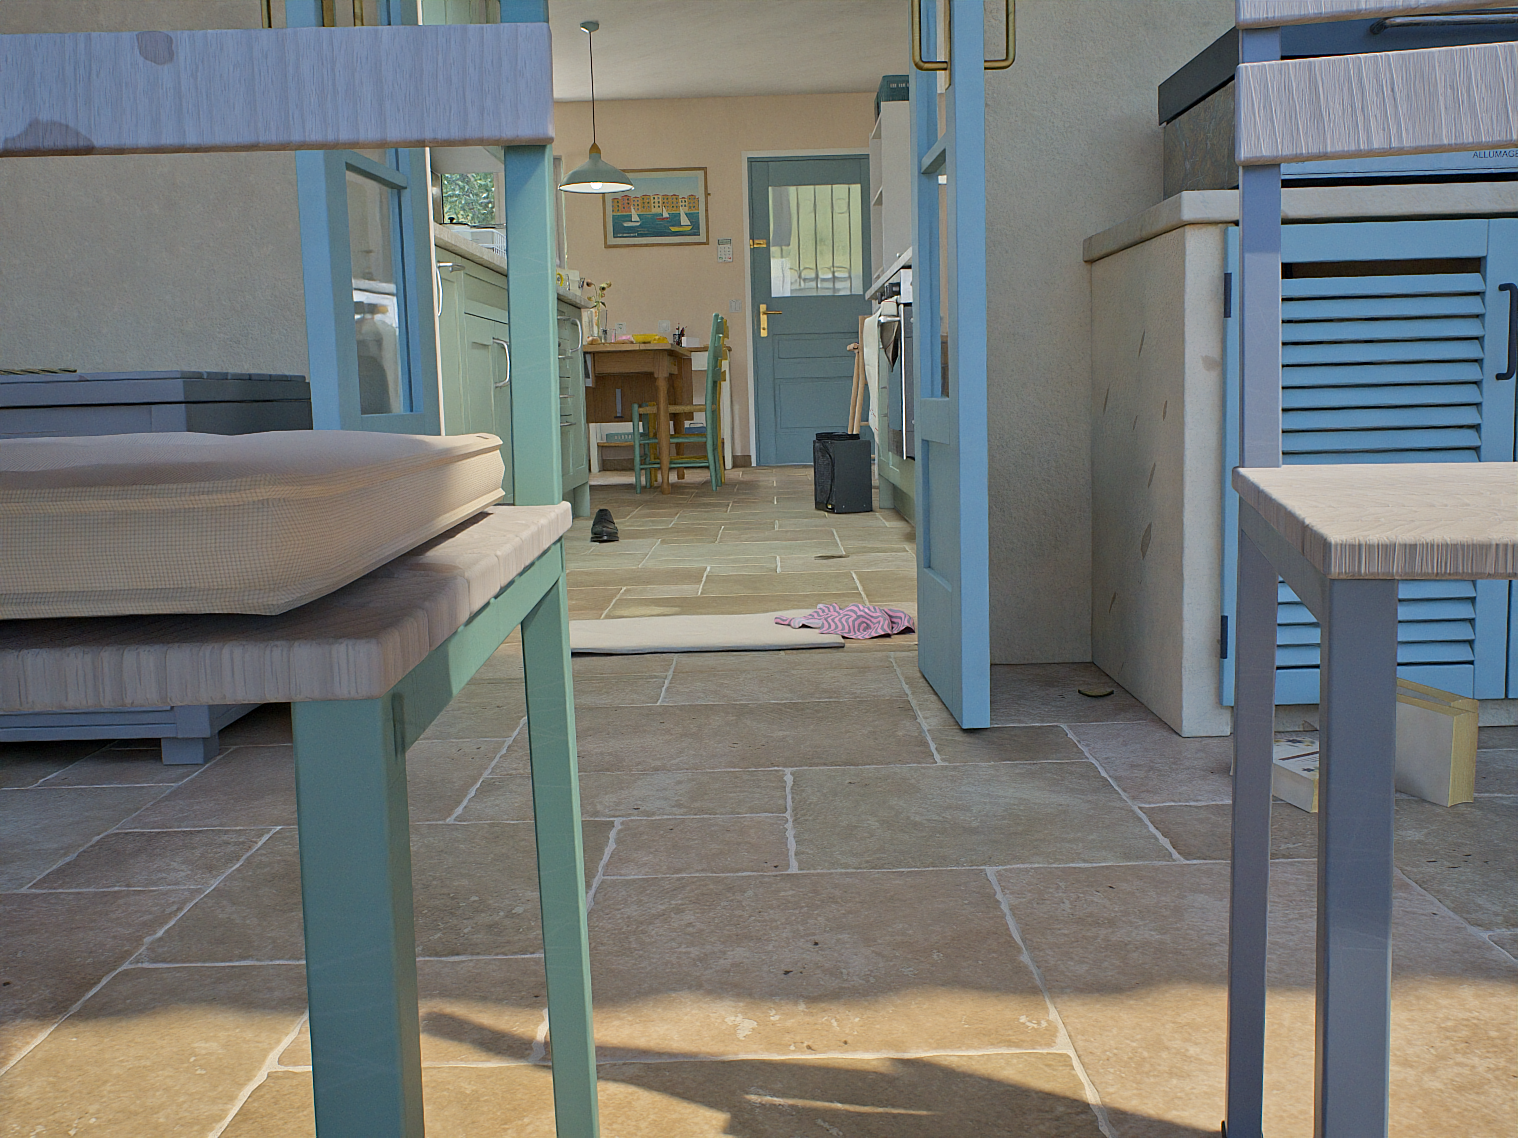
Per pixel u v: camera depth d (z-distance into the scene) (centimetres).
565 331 543.5
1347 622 47.3
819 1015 114.6
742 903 140.3
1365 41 191.3
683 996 119.0
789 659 267.4
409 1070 34.3
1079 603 255.5
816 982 121.0
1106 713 216.6
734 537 496.7
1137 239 212.1
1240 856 87.6
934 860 151.5
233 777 193.6
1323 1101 48.9
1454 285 190.3
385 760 33.1
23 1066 109.7
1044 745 198.4
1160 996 116.4
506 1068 107.1
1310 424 192.4
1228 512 193.7
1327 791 48.0
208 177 247.3
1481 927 129.0
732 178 954.2
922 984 120.0
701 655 274.3
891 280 463.5
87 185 247.6
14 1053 112.1
